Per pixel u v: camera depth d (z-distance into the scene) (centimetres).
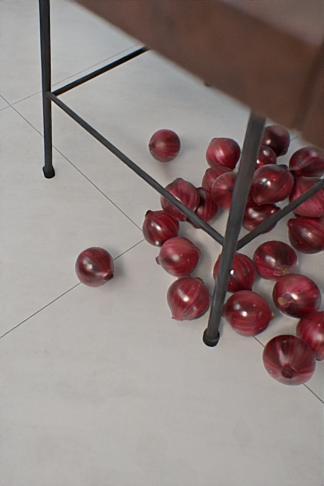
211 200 87.7
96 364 75.3
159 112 116.5
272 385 71.7
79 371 74.8
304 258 86.0
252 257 86.7
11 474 66.2
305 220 82.7
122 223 94.0
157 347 76.5
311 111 16.0
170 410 70.1
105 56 134.5
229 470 64.8
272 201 82.3
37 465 66.6
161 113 116.2
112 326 79.4
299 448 66.1
